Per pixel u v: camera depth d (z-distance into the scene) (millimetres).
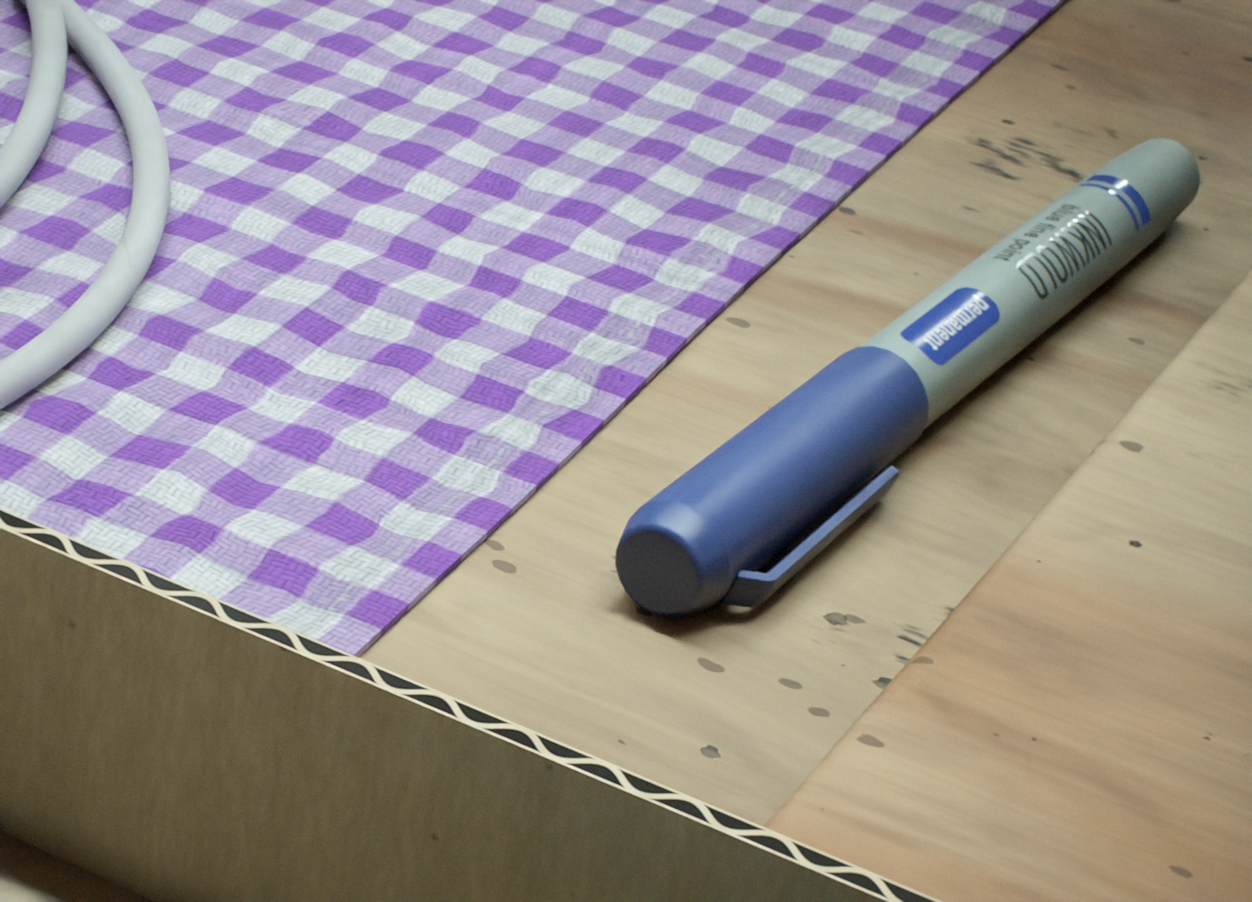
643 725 345
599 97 469
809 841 299
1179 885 299
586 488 383
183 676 292
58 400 383
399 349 402
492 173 444
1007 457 400
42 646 299
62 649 298
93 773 303
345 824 290
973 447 401
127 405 384
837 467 375
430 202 436
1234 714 324
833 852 298
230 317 404
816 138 466
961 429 405
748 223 441
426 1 490
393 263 420
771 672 356
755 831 271
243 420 384
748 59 486
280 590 356
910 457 397
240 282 412
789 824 300
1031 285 414
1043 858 300
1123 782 312
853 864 296
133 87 443
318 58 469
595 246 431
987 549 382
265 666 287
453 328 408
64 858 310
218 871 301
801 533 374
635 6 498
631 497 382
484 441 387
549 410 394
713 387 406
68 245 415
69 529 361
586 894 280
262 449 379
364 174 440
